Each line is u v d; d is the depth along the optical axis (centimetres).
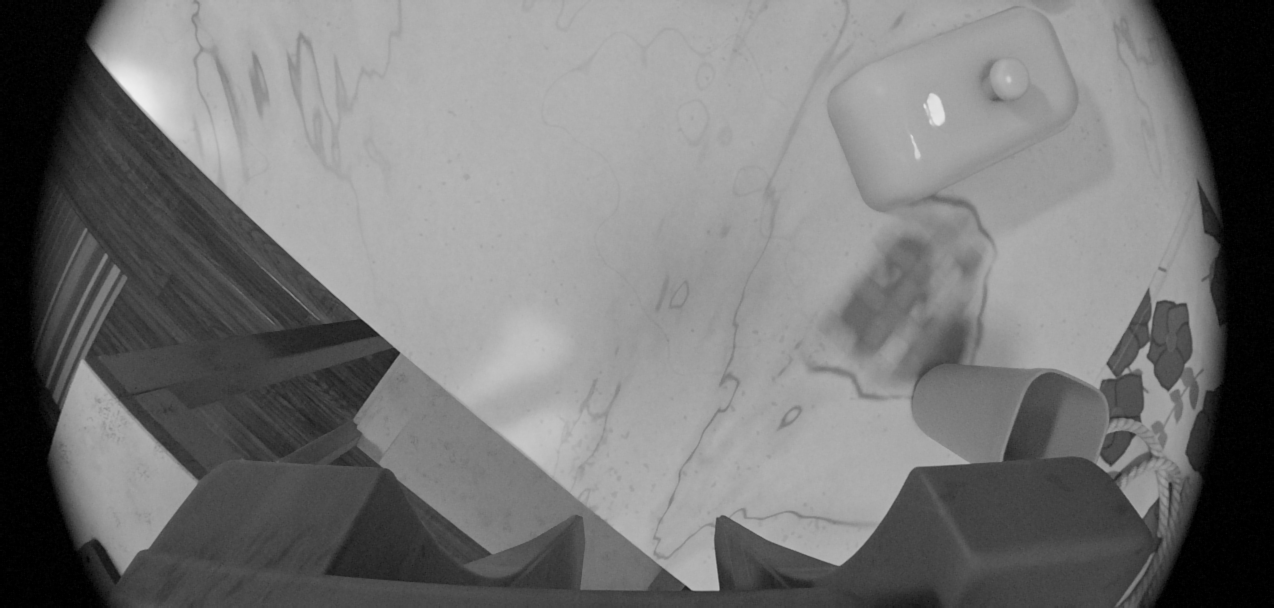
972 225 33.7
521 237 32.1
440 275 32.0
